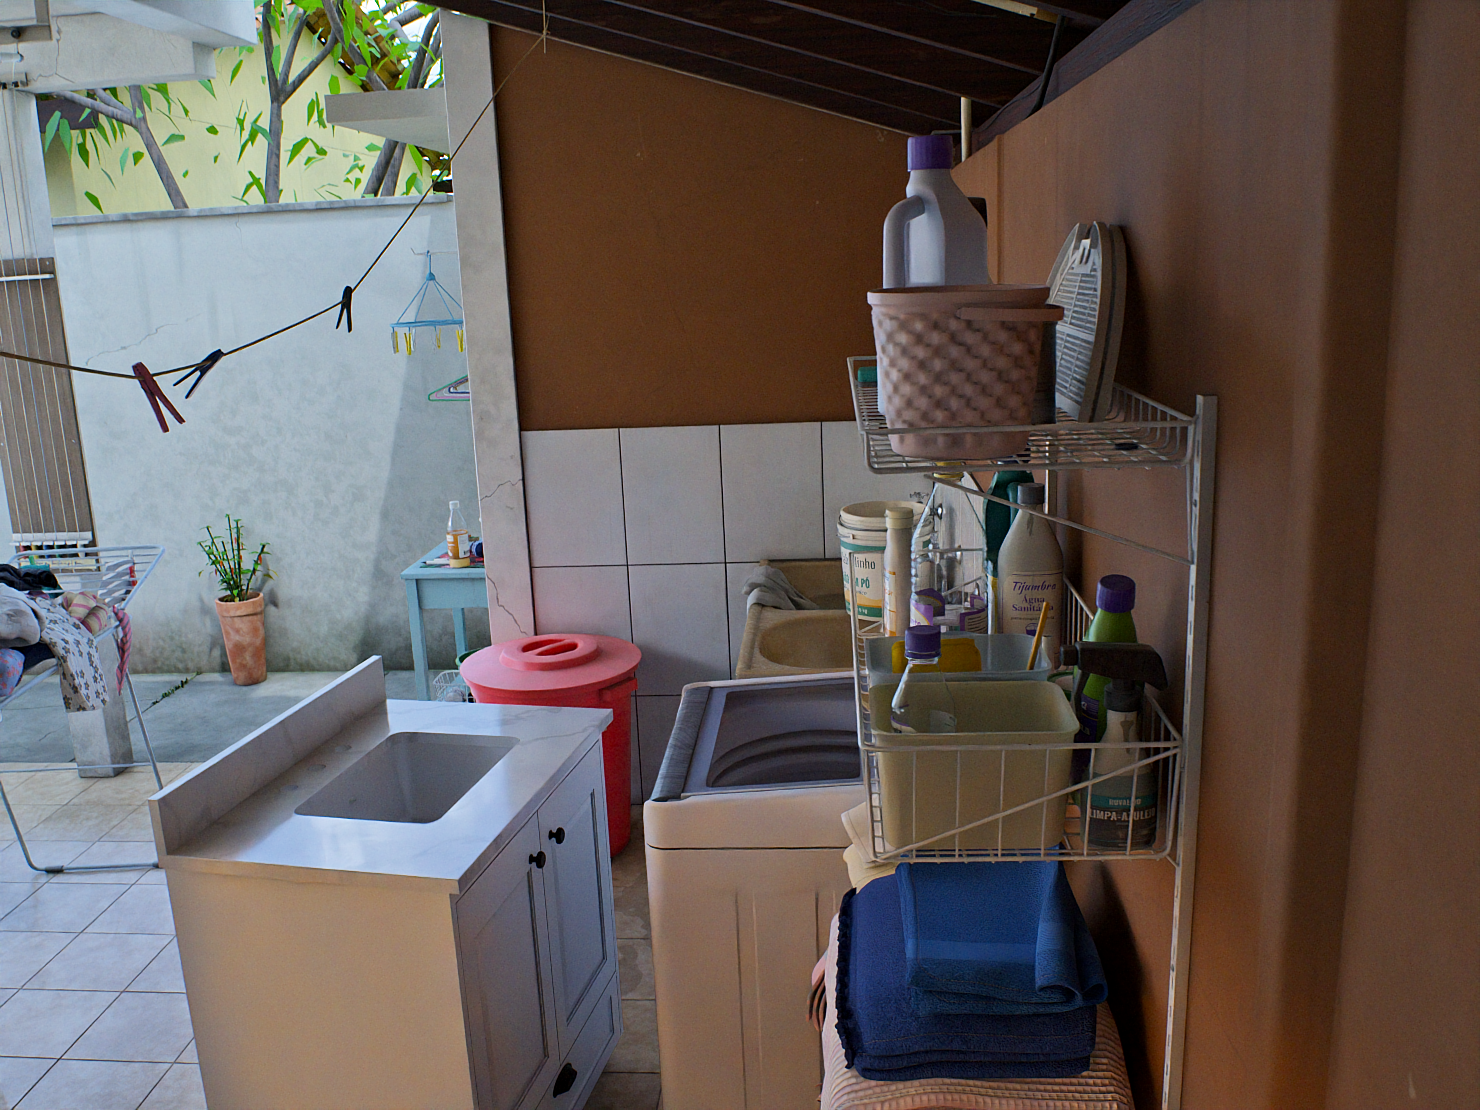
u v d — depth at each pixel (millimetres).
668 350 3997
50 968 3418
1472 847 635
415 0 3747
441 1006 2084
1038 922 1457
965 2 2196
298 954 2124
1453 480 649
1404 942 715
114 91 6619
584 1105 2665
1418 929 697
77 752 4732
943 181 1382
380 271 5492
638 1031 3063
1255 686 976
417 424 5638
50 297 4317
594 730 2636
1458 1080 649
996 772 1179
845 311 3934
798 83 3732
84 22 4116
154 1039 3082
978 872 1572
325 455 5698
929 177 1381
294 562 5826
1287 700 821
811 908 2129
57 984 3337
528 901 2374
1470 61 613
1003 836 1198
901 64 2725
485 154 3874
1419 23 666
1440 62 645
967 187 2916
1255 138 939
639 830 4159
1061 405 1425
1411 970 706
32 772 4825
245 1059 2206
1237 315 997
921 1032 1323
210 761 2258
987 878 1561
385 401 5623
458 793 2653
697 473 4072
